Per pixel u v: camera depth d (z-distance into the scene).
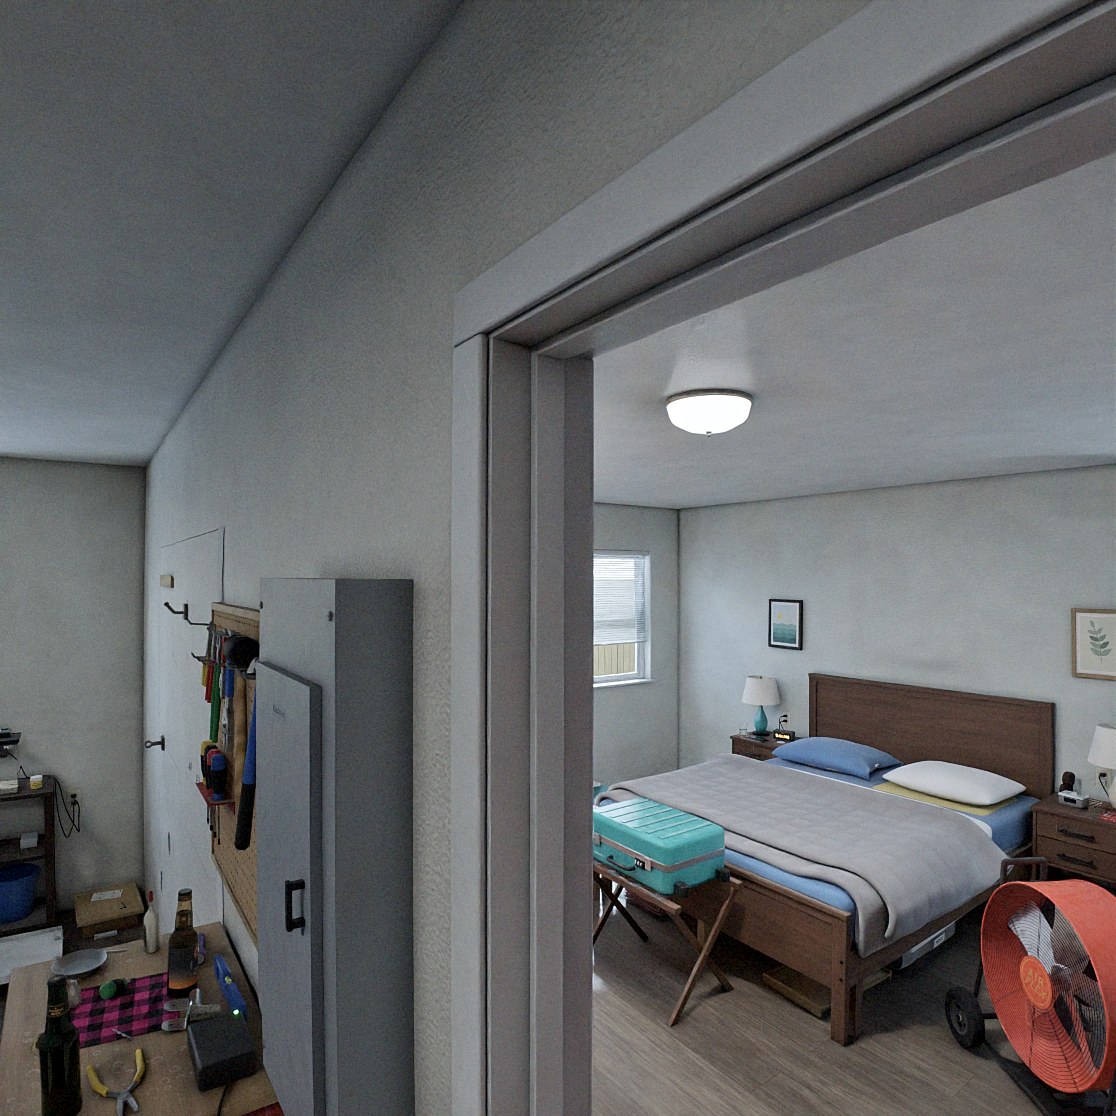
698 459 3.632
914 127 0.333
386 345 0.868
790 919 2.804
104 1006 1.362
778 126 0.371
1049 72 0.290
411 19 0.739
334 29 0.751
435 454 0.745
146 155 0.978
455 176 0.719
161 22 0.731
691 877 2.870
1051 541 3.867
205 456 2.065
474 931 0.636
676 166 0.435
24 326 1.652
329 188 1.078
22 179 1.025
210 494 1.972
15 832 3.480
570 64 0.552
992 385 2.171
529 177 0.600
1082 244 1.225
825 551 5.079
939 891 2.830
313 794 0.761
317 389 1.111
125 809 3.778
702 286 0.503
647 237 0.462
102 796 3.715
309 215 1.161
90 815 3.679
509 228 0.627
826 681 4.990
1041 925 2.425
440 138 0.752
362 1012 0.740
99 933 3.362
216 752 1.561
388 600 0.769
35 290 1.441
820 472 4.056
